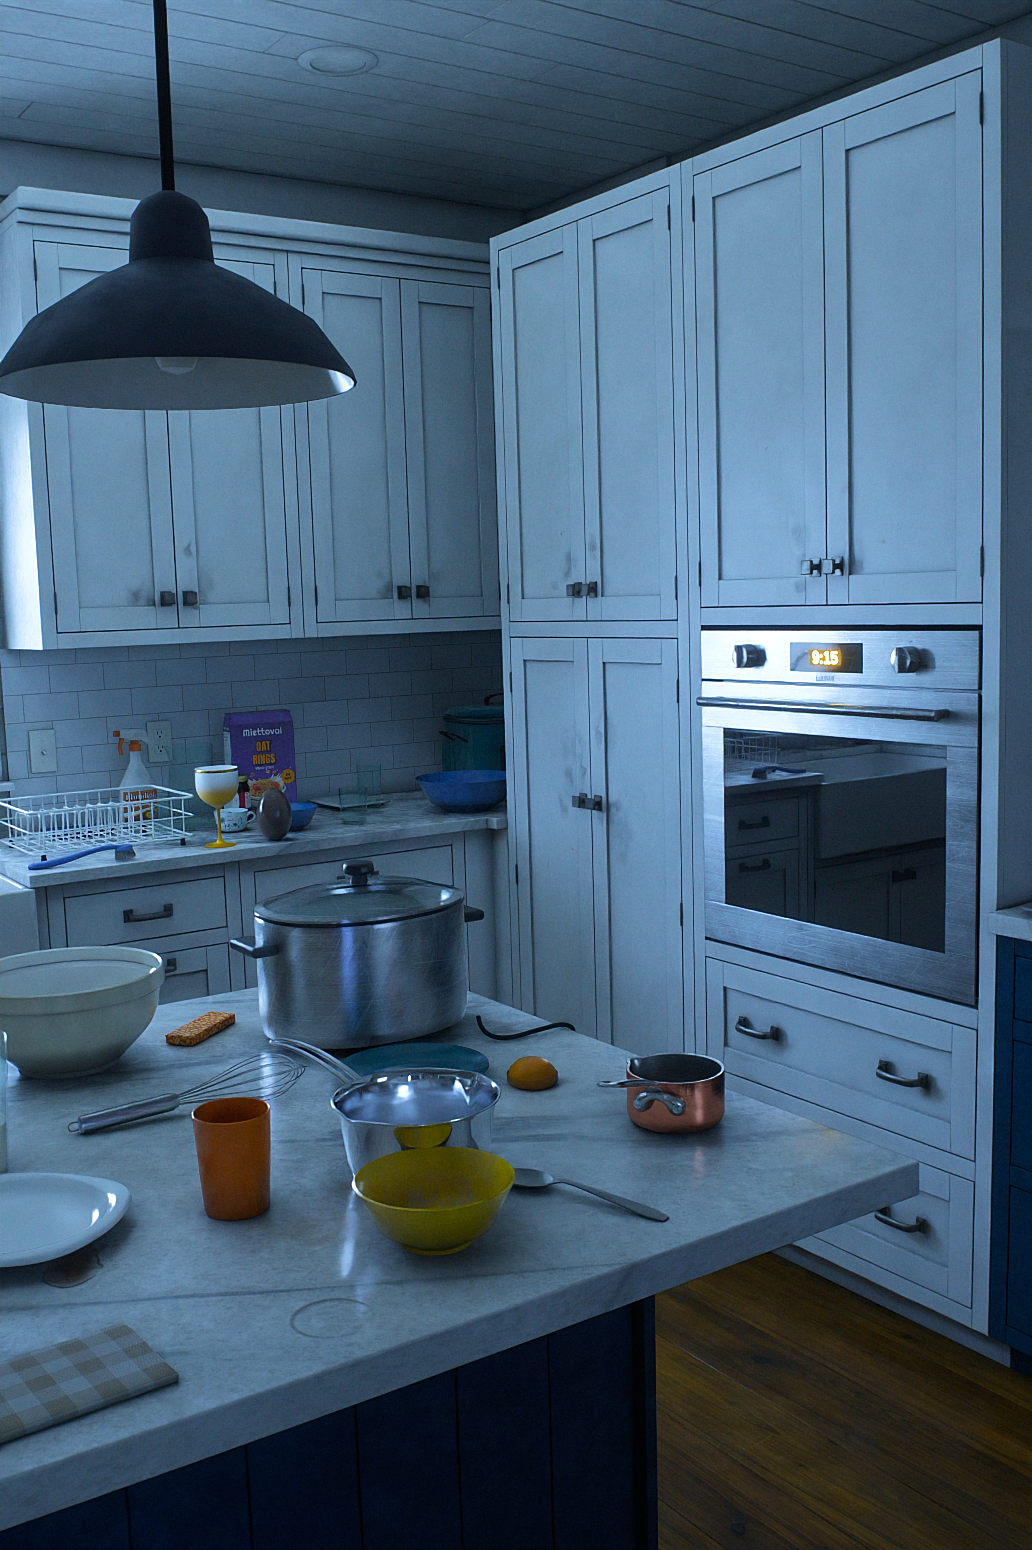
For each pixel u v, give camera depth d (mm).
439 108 3612
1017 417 2549
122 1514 1476
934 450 2661
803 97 3595
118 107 3511
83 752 3982
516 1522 1770
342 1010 1876
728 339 3078
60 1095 1771
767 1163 1495
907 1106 2869
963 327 2570
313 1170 1514
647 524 3358
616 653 3488
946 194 2579
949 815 2699
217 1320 1196
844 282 2787
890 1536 2298
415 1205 1379
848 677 2874
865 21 3117
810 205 2838
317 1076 1819
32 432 3495
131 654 4033
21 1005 1754
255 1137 1387
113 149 3834
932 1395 2706
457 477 4184
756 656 3078
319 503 3939
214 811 3852
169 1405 1067
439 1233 1275
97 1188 1426
